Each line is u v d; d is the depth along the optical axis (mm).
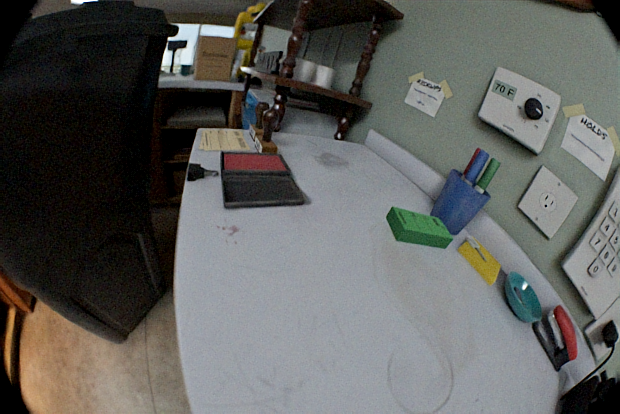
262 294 133
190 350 87
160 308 766
